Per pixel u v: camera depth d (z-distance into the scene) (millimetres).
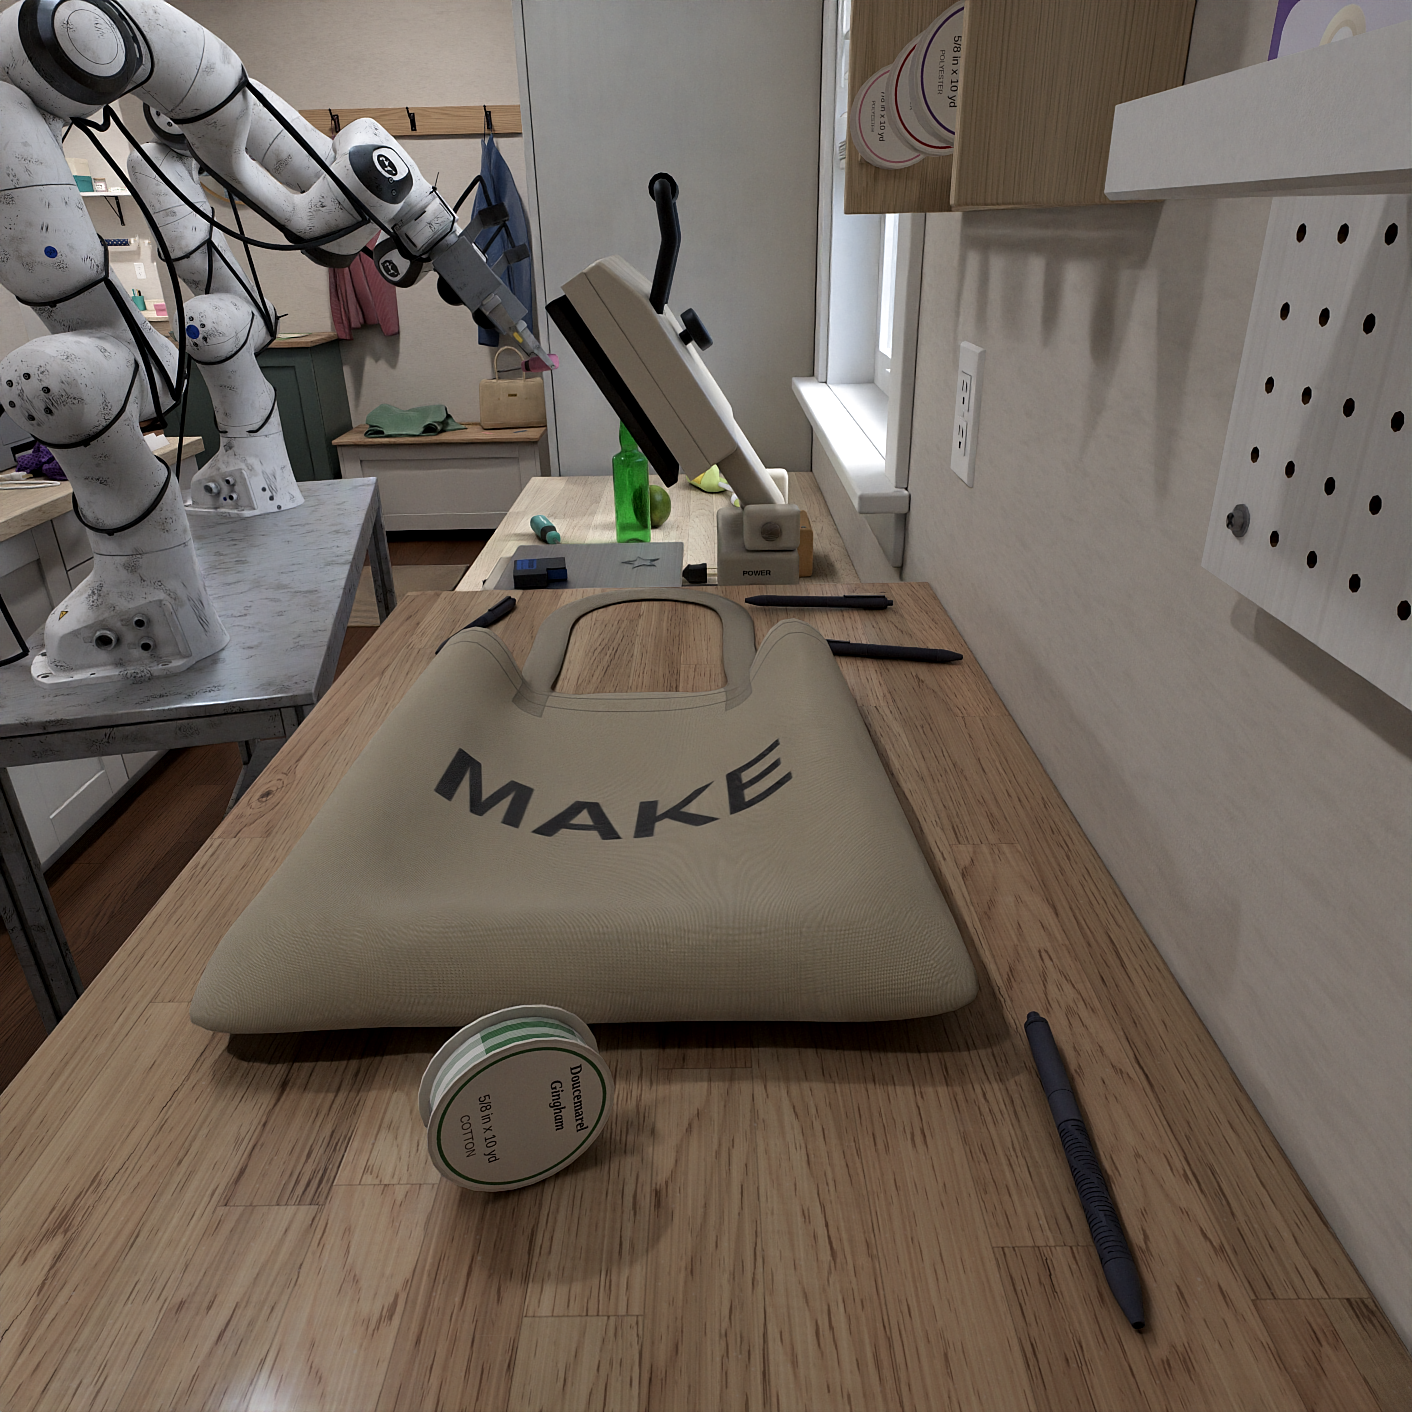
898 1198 390
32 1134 427
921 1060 454
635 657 885
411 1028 479
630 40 1914
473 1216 387
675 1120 426
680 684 831
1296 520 357
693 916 462
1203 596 471
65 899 2130
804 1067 452
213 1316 353
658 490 1809
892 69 650
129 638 1227
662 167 2005
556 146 1989
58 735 1135
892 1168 403
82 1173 408
